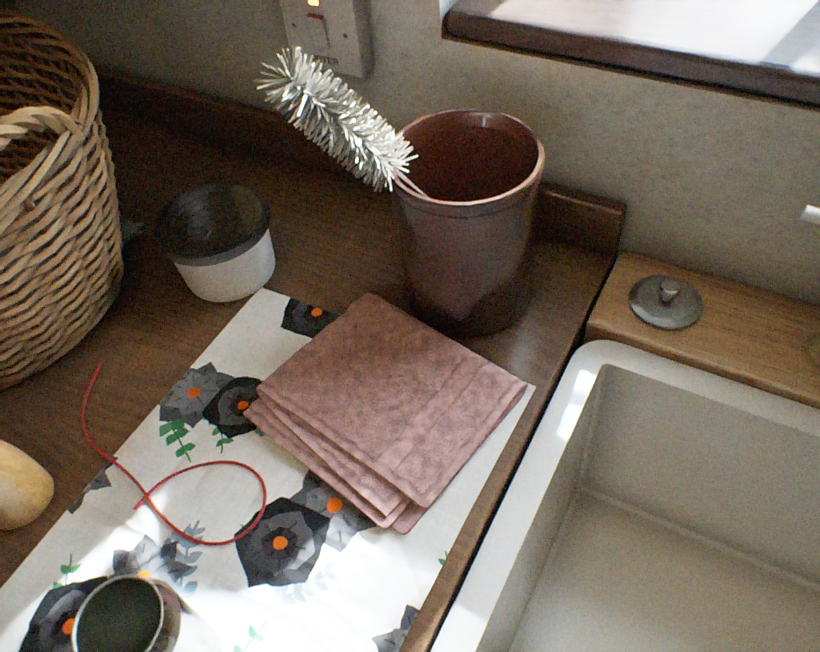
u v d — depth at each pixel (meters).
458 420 0.591
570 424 0.610
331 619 0.511
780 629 0.717
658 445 0.702
